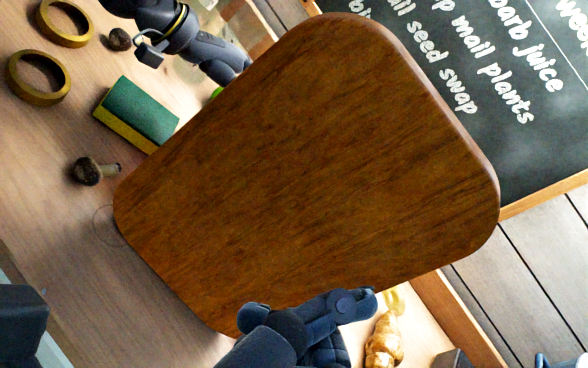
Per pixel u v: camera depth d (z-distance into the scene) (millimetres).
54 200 554
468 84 825
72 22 695
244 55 627
